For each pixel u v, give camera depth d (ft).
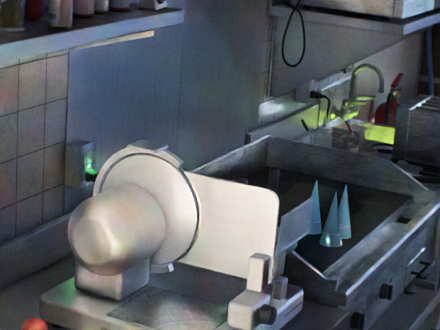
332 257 8.925
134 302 7.281
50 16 6.406
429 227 10.564
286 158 11.363
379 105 15.665
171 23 7.508
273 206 7.098
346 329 8.534
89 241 7.123
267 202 7.111
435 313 15.636
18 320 7.415
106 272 7.189
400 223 10.158
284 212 7.655
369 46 11.438
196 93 10.439
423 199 10.766
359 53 11.507
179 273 7.892
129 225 7.070
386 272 9.344
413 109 11.861
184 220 7.415
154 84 9.635
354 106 14.244
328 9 11.693
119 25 6.877
